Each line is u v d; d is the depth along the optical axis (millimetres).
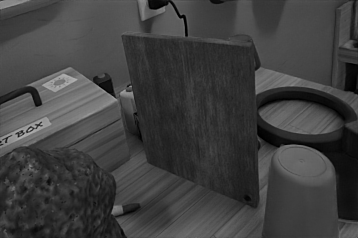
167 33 729
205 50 306
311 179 258
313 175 259
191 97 343
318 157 276
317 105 489
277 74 594
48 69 580
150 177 422
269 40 979
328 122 450
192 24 769
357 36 1291
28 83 563
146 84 381
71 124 393
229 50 289
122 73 679
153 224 357
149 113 399
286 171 270
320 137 395
